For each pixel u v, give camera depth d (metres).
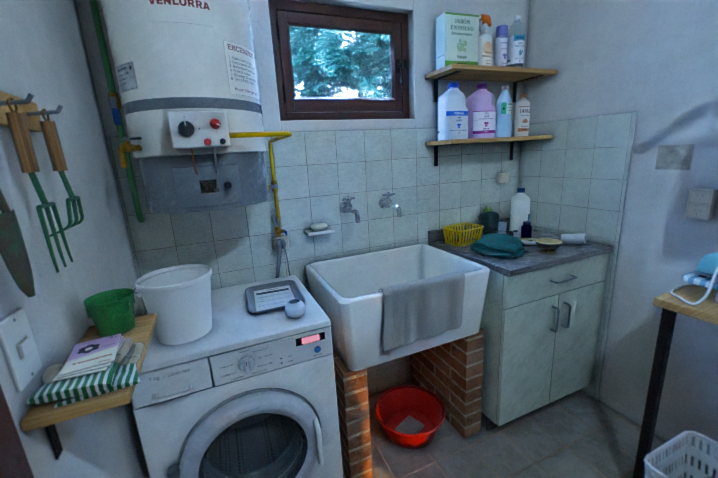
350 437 1.386
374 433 1.735
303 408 1.135
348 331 1.250
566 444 1.608
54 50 0.921
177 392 0.995
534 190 2.041
